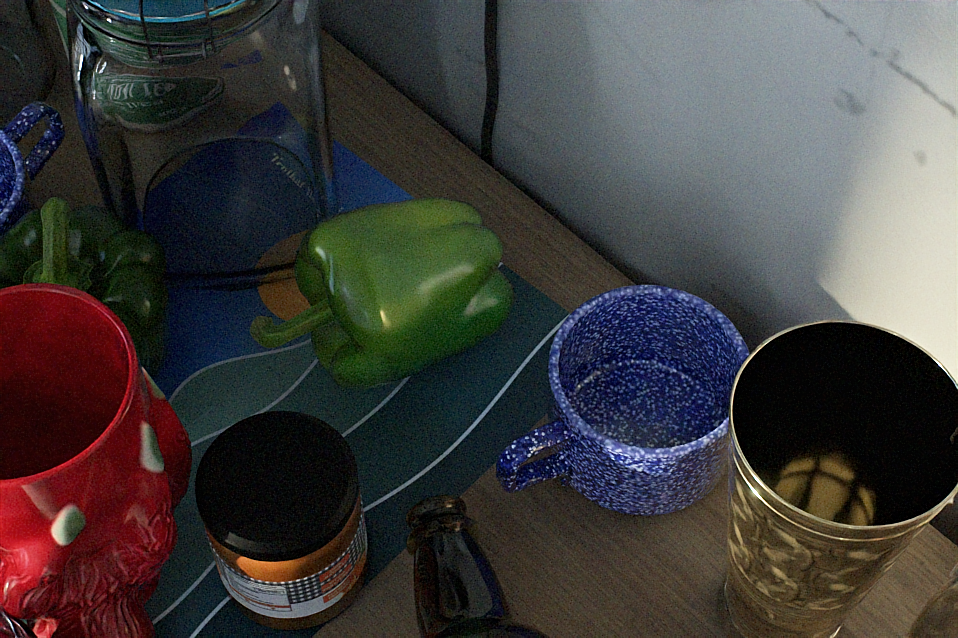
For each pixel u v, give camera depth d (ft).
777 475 2.113
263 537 2.015
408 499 2.339
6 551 1.974
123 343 1.953
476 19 2.554
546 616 2.234
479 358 2.481
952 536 2.380
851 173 2.057
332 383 2.456
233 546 2.018
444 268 2.294
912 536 1.809
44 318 2.036
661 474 2.187
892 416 1.962
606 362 2.432
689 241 2.457
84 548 2.005
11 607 1.988
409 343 2.289
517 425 2.411
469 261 2.314
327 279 2.251
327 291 2.253
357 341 2.263
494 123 2.713
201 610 2.240
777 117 2.106
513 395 2.442
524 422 2.414
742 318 2.471
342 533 2.078
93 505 1.931
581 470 2.257
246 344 2.498
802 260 2.256
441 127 2.758
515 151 2.715
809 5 1.928
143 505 1.992
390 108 2.783
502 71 2.589
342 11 2.905
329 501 2.044
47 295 1.999
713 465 2.232
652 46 2.228
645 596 2.251
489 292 2.355
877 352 1.908
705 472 2.231
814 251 2.221
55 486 1.860
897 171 1.985
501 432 2.404
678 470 2.185
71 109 2.784
